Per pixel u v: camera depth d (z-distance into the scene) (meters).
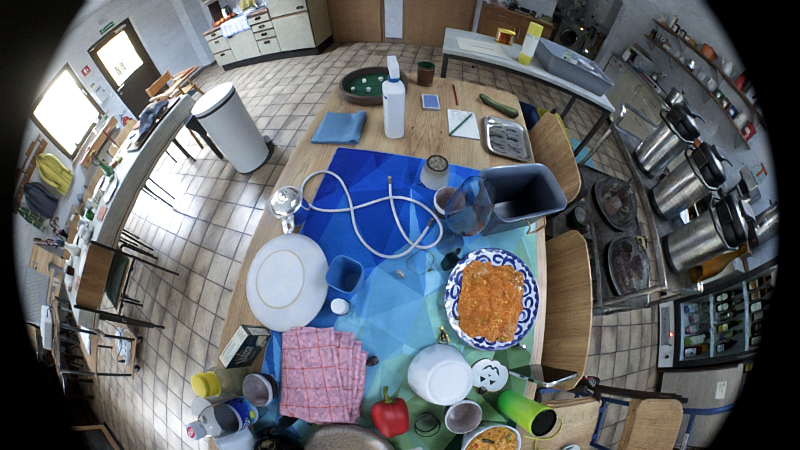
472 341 0.413
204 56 2.667
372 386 0.388
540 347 0.413
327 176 0.610
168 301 1.089
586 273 0.426
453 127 0.691
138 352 0.852
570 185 0.573
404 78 0.782
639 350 0.891
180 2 1.360
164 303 1.077
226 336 0.418
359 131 0.666
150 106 1.023
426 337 0.436
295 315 0.417
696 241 0.256
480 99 0.782
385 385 0.389
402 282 0.488
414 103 0.755
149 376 0.789
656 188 0.451
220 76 2.573
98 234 0.525
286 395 0.343
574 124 1.895
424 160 0.632
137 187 0.805
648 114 1.219
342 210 0.557
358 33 2.488
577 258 0.467
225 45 2.115
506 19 1.670
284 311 0.418
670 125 0.339
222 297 1.144
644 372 0.795
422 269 0.500
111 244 0.625
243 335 0.349
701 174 0.234
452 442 0.328
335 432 0.293
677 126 0.308
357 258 0.511
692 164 0.256
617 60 1.490
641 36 1.022
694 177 0.265
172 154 1.769
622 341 0.956
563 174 0.619
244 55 2.348
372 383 0.391
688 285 0.329
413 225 0.546
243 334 0.350
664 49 0.751
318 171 0.610
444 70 0.878
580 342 0.369
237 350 0.333
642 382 0.761
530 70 0.736
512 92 2.057
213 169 1.603
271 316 0.419
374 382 0.391
